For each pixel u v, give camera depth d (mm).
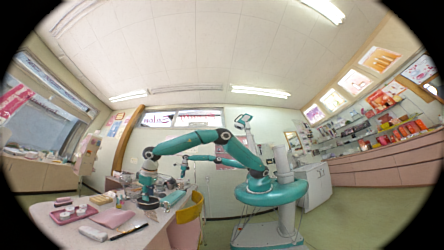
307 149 1273
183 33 457
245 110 1751
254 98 1684
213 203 756
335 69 640
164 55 704
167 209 215
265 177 370
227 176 1020
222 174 1033
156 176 231
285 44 553
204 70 1053
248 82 1297
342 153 842
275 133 1479
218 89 1404
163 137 1275
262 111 1783
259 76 1162
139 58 627
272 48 656
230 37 562
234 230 284
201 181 950
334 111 1009
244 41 609
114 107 1433
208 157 767
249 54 796
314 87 1197
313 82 1083
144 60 685
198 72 1078
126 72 757
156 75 992
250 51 749
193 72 1068
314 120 1543
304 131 1502
